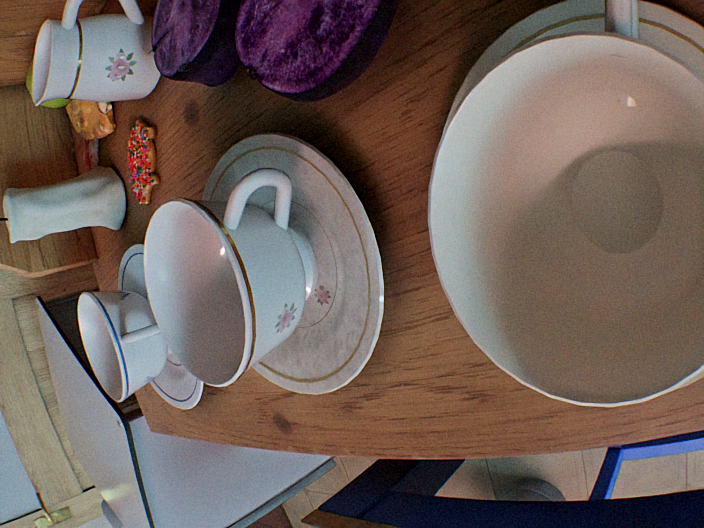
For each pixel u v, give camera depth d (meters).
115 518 0.824
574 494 1.043
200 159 0.298
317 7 0.173
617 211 0.133
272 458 0.904
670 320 0.105
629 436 0.154
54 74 0.244
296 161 0.222
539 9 0.133
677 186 0.114
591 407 0.164
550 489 1.069
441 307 0.204
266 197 0.255
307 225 0.239
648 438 0.148
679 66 0.071
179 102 0.304
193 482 0.732
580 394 0.102
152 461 0.640
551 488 1.073
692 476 0.804
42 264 0.410
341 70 0.173
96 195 0.364
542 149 0.138
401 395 0.228
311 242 0.240
